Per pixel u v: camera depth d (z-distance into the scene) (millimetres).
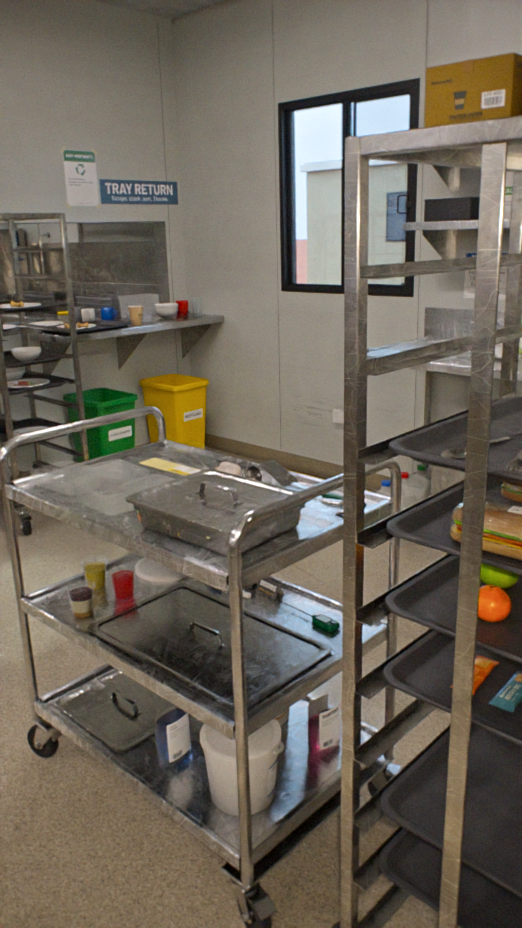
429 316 3742
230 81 4315
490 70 3021
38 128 4032
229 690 1562
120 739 1911
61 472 1980
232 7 4181
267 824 1628
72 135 4186
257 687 1570
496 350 3120
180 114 4653
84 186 4296
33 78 3961
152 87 4511
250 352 4707
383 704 2337
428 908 1627
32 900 1673
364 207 991
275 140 4186
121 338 4608
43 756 2125
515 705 1142
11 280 6155
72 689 2133
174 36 4536
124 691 2112
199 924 1604
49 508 1742
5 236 6048
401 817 1259
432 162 1091
